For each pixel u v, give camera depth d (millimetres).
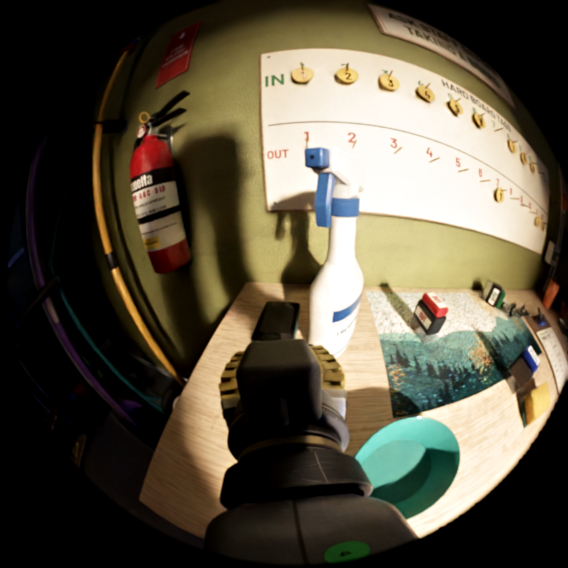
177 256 348
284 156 280
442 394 158
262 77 188
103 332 1089
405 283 391
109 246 319
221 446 133
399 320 300
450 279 362
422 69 105
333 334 209
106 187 339
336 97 203
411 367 211
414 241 336
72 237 502
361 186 171
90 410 455
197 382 209
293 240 379
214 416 168
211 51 131
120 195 355
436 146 210
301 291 402
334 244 181
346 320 207
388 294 372
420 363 213
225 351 263
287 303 333
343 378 88
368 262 380
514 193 173
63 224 464
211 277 462
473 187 224
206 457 116
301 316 332
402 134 218
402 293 371
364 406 176
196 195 348
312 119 235
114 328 897
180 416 157
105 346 1073
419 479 66
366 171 273
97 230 440
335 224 172
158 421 673
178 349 735
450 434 86
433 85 124
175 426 142
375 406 173
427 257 347
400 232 332
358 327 298
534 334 136
